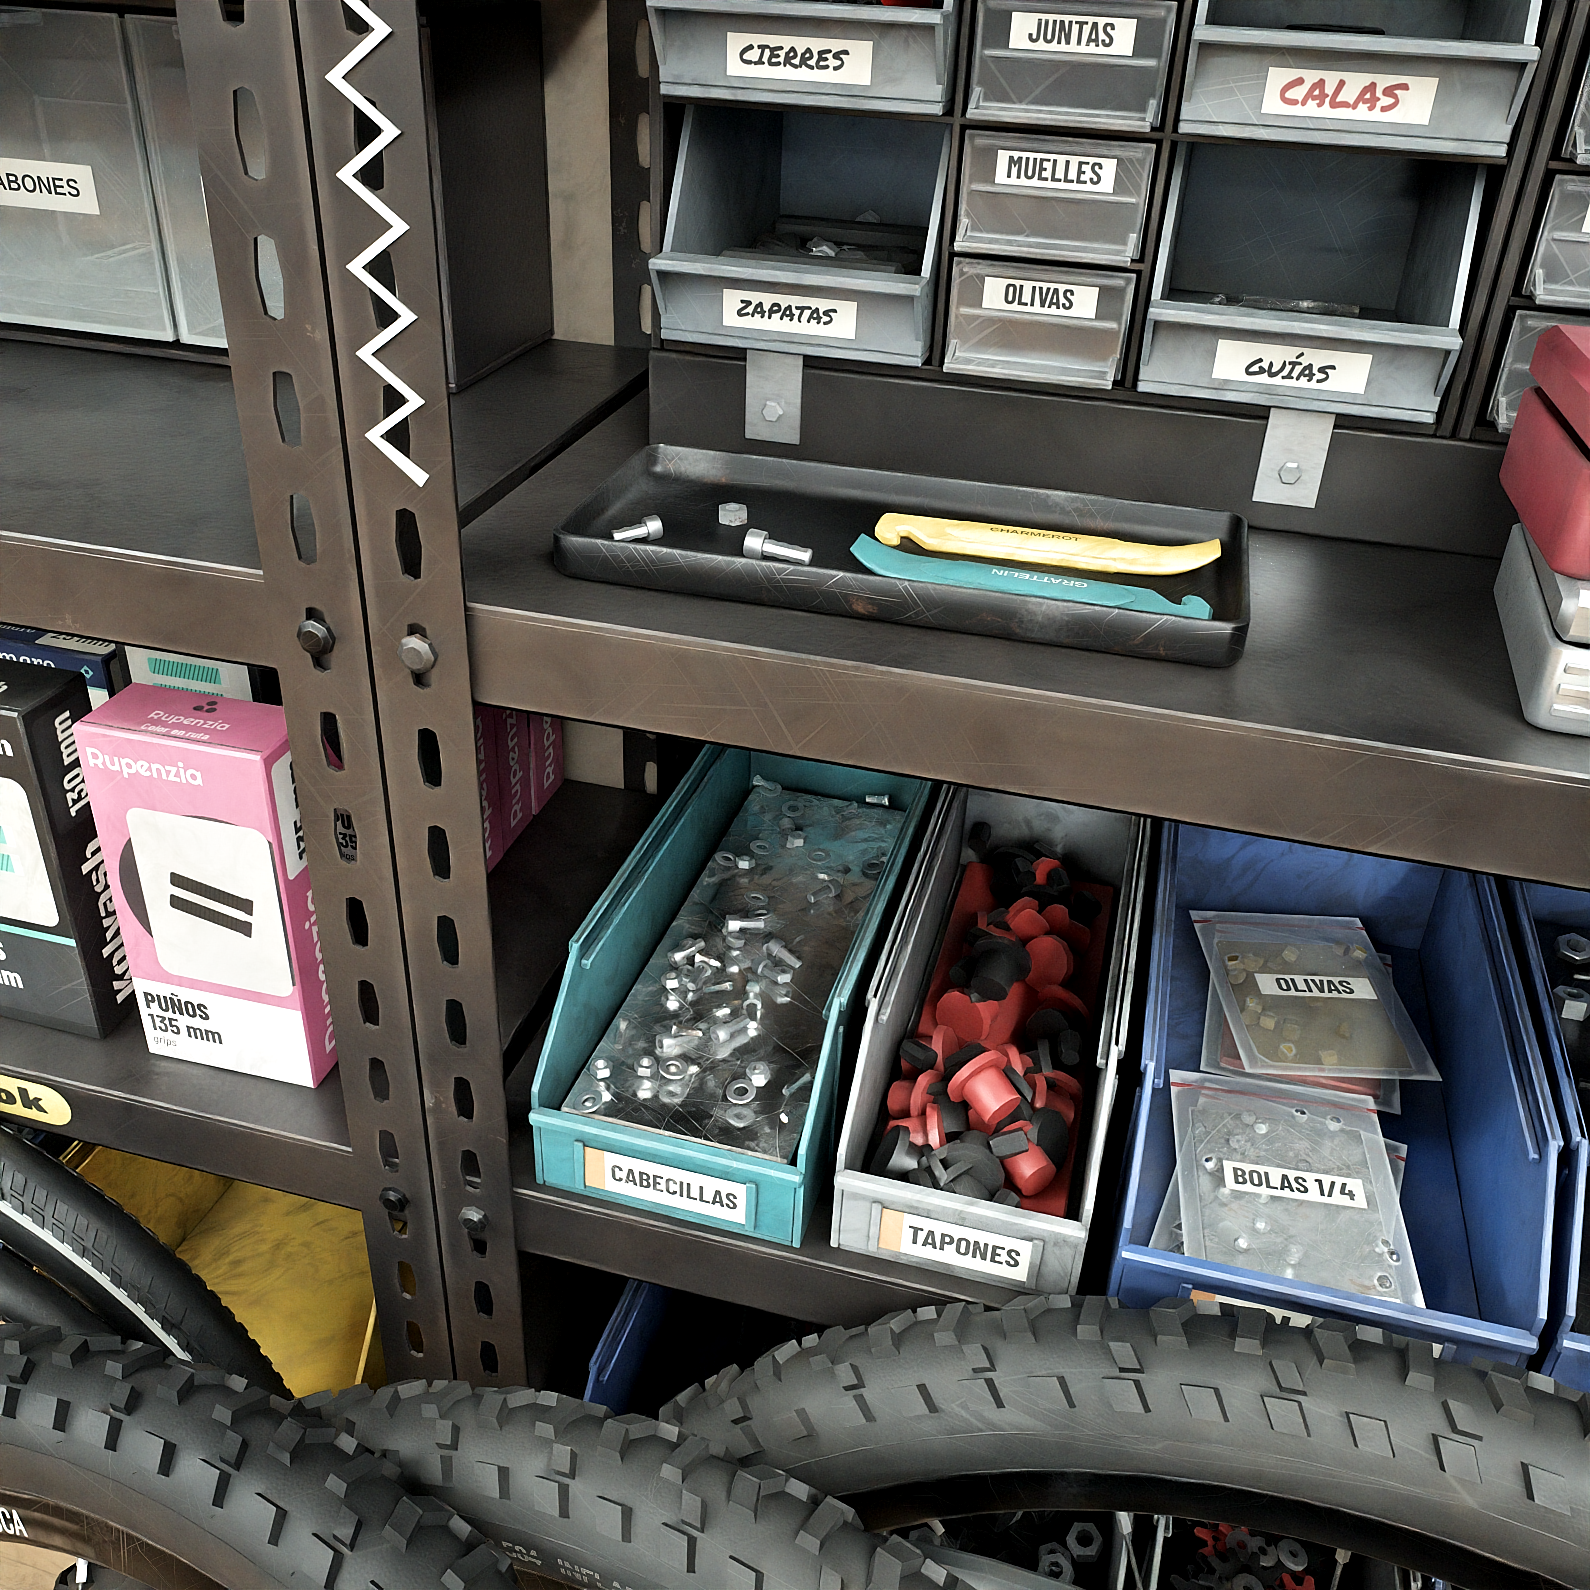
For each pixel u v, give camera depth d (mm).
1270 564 520
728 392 576
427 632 472
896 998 626
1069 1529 734
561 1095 601
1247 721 418
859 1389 534
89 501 529
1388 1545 481
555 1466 504
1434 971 715
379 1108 590
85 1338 550
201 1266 872
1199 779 429
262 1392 526
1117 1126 642
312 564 470
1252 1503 493
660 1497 492
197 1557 496
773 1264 579
